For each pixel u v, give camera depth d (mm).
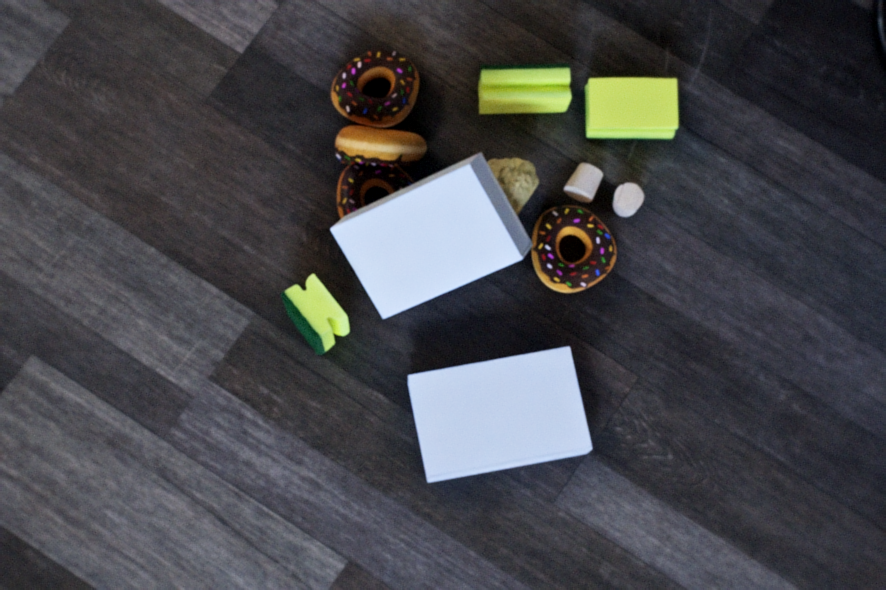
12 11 1851
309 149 1824
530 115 1839
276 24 1855
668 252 1809
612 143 1834
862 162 1836
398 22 1859
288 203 1811
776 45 1863
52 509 1734
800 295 1802
